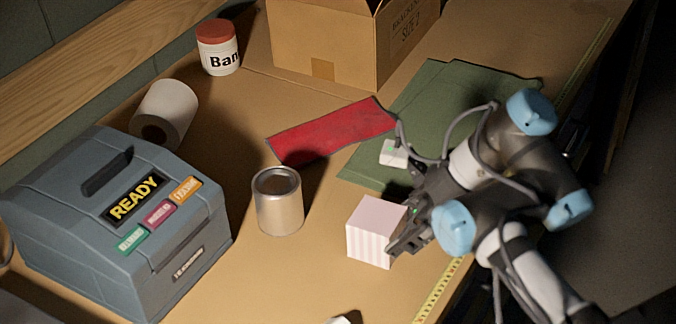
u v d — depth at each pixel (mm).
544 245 2296
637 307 720
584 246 2284
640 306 719
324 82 1440
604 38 1502
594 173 2456
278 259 1102
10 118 1178
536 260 766
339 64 1404
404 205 1079
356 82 1411
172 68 1507
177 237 990
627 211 2385
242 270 1090
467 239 803
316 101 1395
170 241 979
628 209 2391
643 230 2320
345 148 1286
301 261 1097
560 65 1439
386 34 1363
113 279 966
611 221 2356
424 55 1492
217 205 1049
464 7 1625
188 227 1004
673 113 2747
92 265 969
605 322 704
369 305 1029
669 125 2696
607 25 1537
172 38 1448
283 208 1097
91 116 1397
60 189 1007
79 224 955
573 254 2262
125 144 1073
